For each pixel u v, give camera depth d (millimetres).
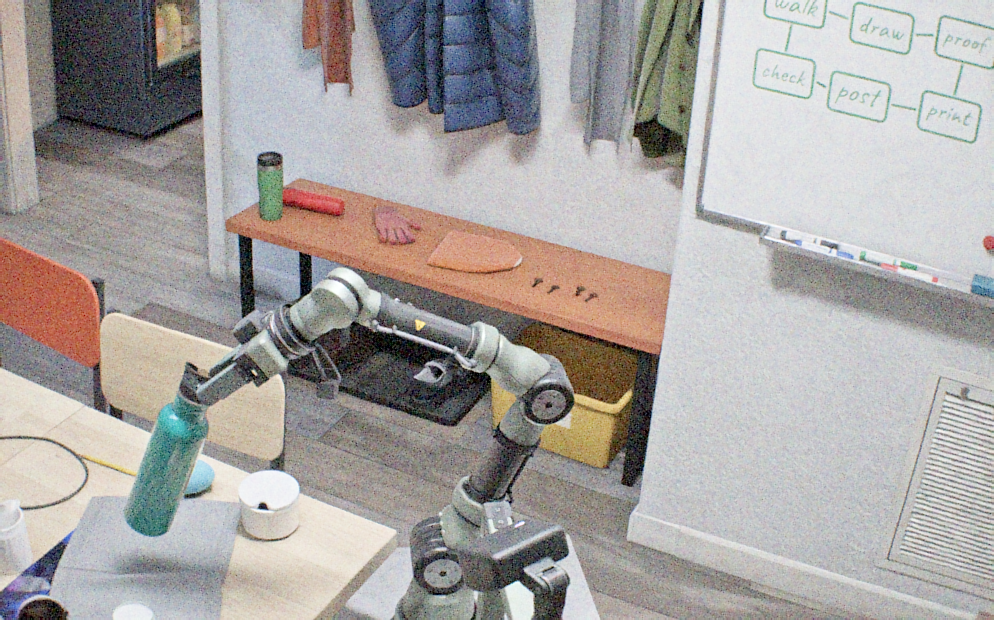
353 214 3506
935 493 2575
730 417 2737
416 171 3559
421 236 3401
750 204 2485
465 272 3226
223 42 3681
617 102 3123
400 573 2052
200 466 1868
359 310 1505
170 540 1781
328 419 3405
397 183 3607
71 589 1662
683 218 2586
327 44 3467
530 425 1643
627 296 3157
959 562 2614
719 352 2681
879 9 2186
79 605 1635
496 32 3000
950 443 2509
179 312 3881
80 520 1802
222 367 1595
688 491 2875
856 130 2312
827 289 2498
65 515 1813
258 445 2192
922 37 2169
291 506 1788
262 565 1753
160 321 3824
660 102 2941
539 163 3363
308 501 1893
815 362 2581
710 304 2642
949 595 2658
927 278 2307
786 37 2298
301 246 3343
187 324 3817
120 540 1769
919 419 2514
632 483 3204
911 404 2513
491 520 1458
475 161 3454
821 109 2328
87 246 4260
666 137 3102
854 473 2647
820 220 2427
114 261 4168
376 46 3440
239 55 3674
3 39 4144
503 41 3002
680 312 2684
